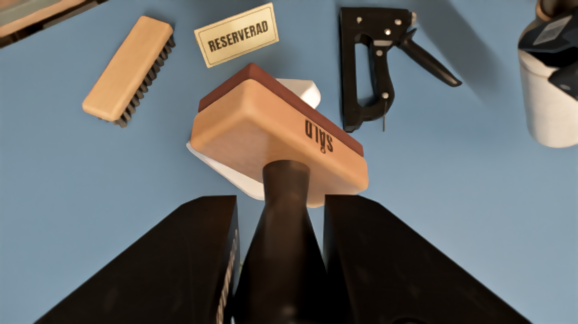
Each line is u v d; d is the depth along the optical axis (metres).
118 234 0.419
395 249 0.085
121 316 0.067
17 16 0.565
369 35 0.495
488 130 0.475
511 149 0.466
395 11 0.509
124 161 0.451
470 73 0.505
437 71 0.485
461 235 0.427
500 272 0.413
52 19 0.966
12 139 0.458
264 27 0.495
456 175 0.453
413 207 0.437
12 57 0.500
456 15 0.540
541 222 0.434
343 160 0.125
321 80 0.497
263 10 0.478
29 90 0.483
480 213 0.436
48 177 0.442
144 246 0.086
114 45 0.510
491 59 0.514
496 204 0.441
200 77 0.495
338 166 0.122
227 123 0.102
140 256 0.083
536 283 0.409
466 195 0.444
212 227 0.094
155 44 0.466
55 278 0.401
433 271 0.078
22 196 0.433
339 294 0.083
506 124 0.479
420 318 0.066
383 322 0.065
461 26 0.533
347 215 0.099
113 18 0.526
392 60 0.510
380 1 0.547
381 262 0.081
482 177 0.452
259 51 0.511
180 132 0.466
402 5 0.545
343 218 0.098
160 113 0.475
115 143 0.459
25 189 0.436
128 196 0.435
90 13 0.529
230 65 0.502
